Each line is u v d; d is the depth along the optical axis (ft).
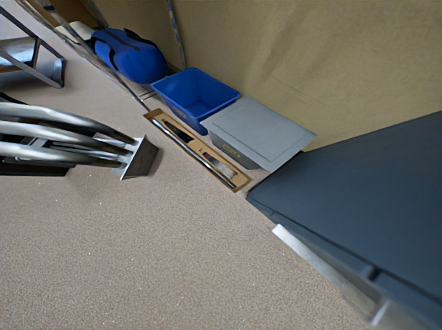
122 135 1.236
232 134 1.328
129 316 1.341
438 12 0.516
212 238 1.627
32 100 2.591
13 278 1.463
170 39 1.812
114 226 1.679
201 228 1.672
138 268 1.503
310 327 1.312
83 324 1.316
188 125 2.300
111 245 1.594
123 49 1.644
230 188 1.859
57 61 2.968
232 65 1.434
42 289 1.425
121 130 2.298
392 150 0.651
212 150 2.068
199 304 1.379
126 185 1.898
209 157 2.024
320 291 1.425
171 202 1.802
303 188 0.870
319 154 1.295
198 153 2.088
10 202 1.796
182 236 1.635
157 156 2.092
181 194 1.847
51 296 1.402
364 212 0.447
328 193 0.659
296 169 1.320
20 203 1.791
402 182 0.459
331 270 0.737
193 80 2.037
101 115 2.438
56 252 1.563
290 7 0.780
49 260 1.531
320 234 0.477
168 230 1.662
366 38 0.683
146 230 1.661
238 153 1.491
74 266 1.508
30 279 1.459
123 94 2.668
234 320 1.331
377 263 0.310
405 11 0.558
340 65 0.835
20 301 1.385
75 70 2.982
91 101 2.584
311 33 0.808
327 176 0.816
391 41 0.640
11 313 1.347
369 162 0.679
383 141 0.778
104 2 2.232
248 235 1.642
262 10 0.881
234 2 0.953
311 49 0.870
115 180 1.928
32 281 1.452
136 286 1.438
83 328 1.305
